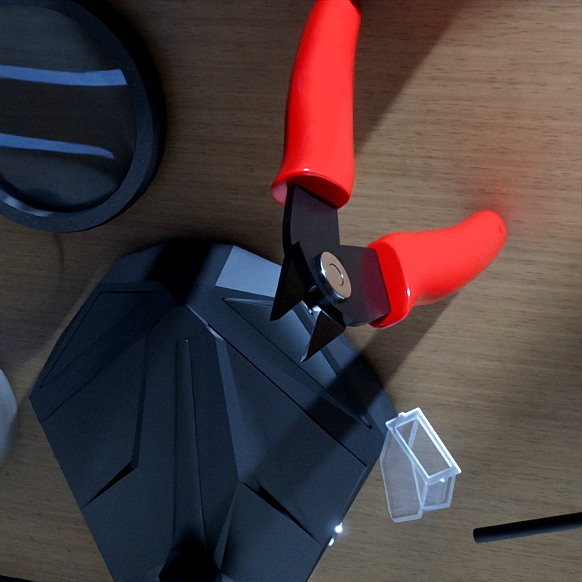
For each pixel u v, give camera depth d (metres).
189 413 0.273
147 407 0.276
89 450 0.293
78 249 0.289
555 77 0.234
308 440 0.272
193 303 0.263
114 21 0.250
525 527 0.248
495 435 0.279
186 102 0.261
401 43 0.240
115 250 0.286
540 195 0.247
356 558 0.311
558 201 0.246
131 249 0.285
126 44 0.249
